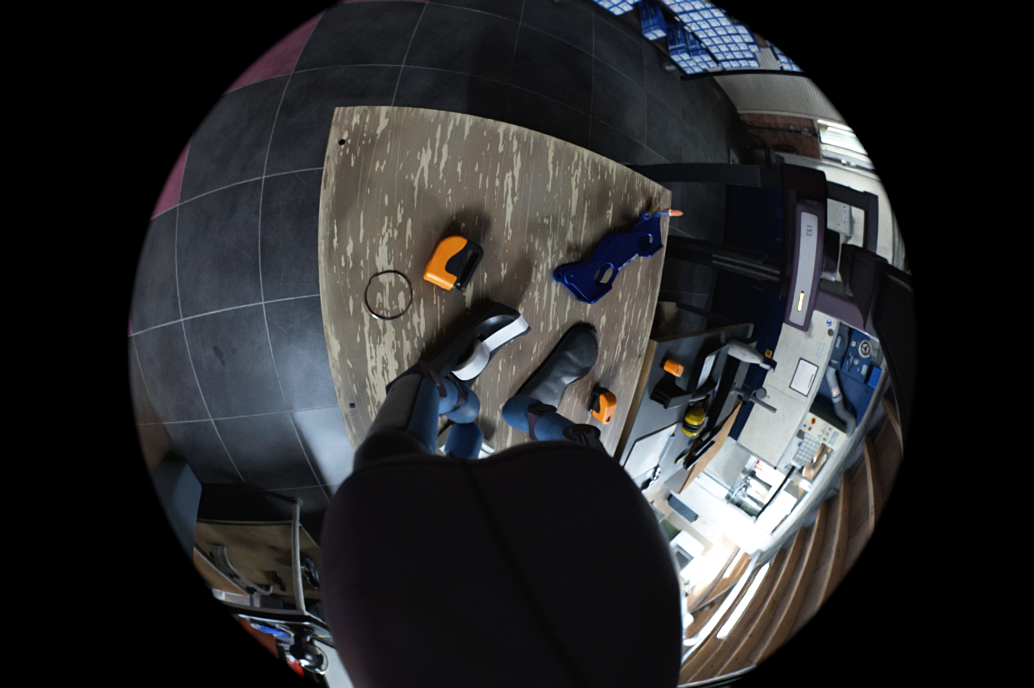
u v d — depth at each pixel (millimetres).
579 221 410
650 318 601
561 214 389
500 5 564
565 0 626
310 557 985
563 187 373
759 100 1311
